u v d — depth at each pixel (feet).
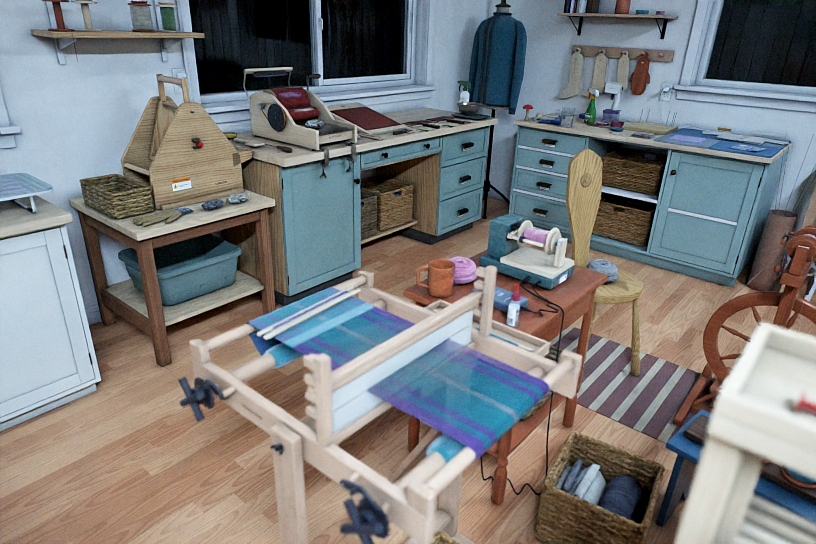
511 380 3.540
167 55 8.681
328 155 8.941
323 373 2.904
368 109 11.198
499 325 4.773
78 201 8.067
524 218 13.410
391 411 7.208
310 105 9.838
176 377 7.726
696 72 12.181
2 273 6.093
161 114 8.231
